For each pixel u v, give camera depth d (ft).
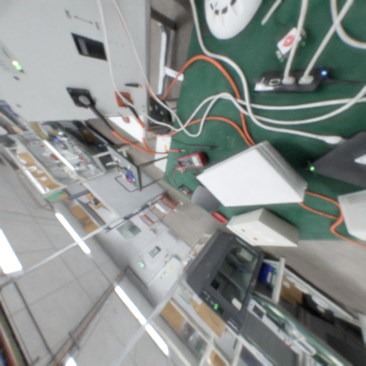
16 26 0.628
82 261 10.742
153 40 2.905
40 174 6.743
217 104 0.998
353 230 0.609
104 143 9.204
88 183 7.909
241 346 4.746
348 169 0.705
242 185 0.947
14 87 0.774
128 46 0.960
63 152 9.236
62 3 0.656
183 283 5.527
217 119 1.080
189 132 1.382
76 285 8.052
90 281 9.430
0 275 5.245
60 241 10.627
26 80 0.782
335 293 4.829
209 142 1.299
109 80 1.058
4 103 11.388
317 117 0.704
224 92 0.911
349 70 0.551
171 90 3.477
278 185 0.760
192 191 2.275
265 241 1.391
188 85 1.044
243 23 0.624
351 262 3.487
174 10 2.323
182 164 1.709
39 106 0.914
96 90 1.057
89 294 8.288
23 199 11.489
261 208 1.458
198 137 1.348
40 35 0.689
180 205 9.599
